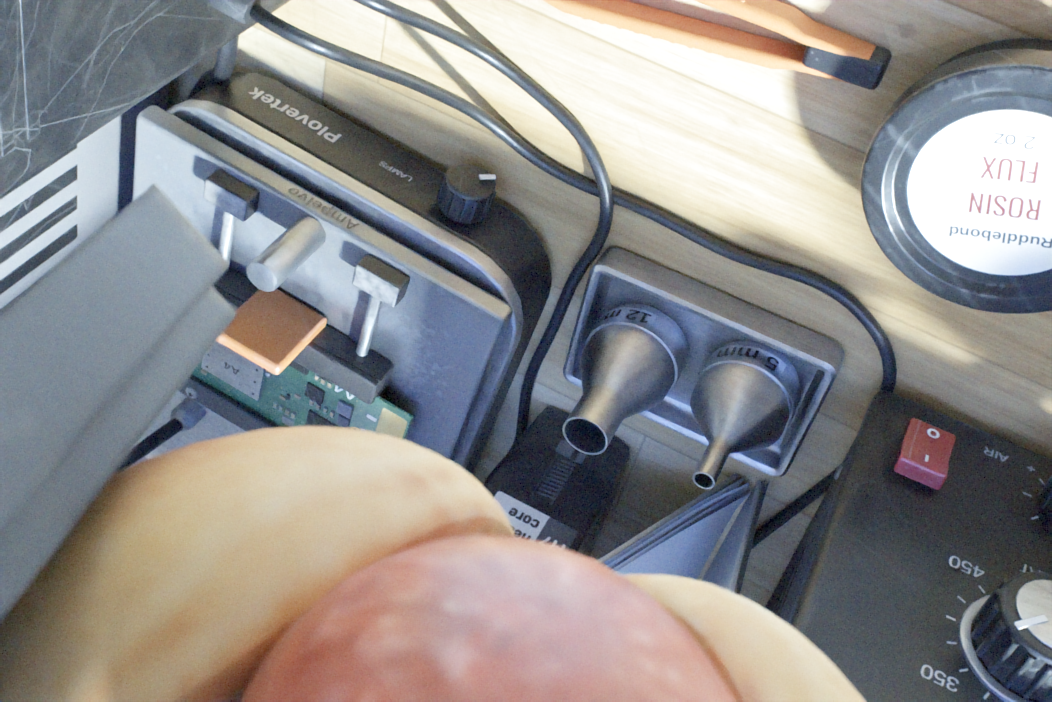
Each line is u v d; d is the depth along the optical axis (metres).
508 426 0.400
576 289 0.349
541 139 0.322
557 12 0.296
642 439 0.375
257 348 0.325
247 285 0.344
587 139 0.310
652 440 0.373
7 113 0.223
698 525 0.357
